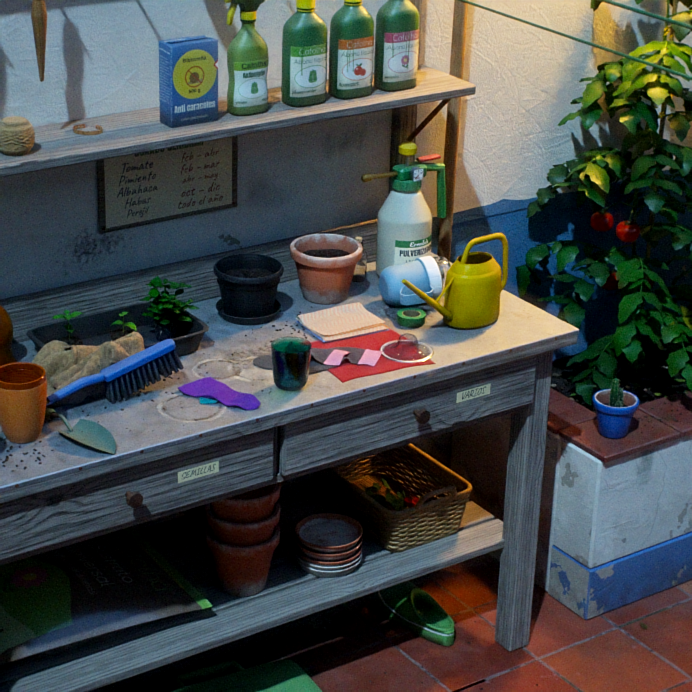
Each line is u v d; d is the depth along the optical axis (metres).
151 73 3.710
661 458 4.236
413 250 4.001
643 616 4.315
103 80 3.652
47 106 3.600
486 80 4.237
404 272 3.885
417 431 3.700
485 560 4.532
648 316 4.379
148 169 3.778
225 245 3.975
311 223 4.091
